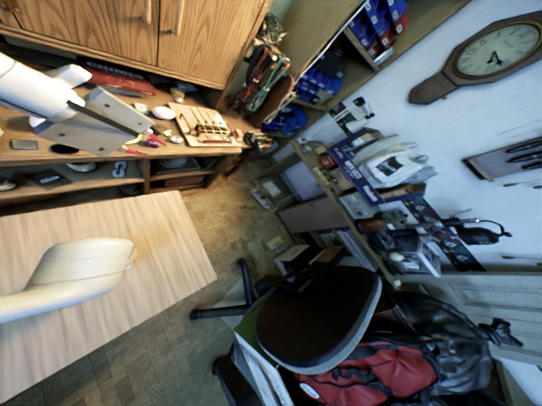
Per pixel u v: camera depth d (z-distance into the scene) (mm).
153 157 576
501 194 825
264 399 504
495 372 998
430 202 1028
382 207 1232
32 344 320
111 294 406
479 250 940
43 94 208
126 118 296
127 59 491
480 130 811
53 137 256
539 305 762
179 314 839
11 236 370
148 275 460
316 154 1194
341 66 893
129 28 425
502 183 813
